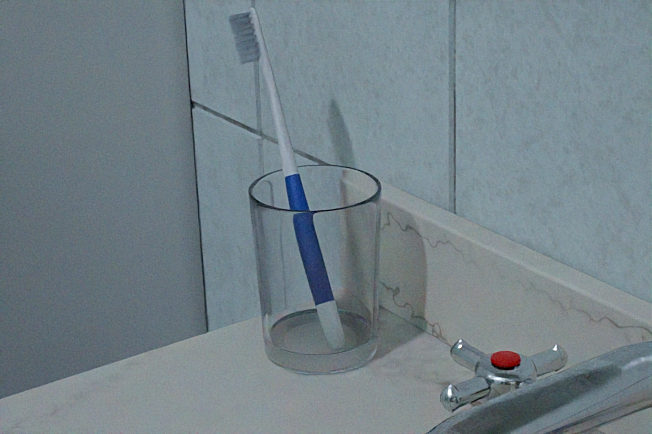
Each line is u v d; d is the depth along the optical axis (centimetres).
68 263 98.5
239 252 99.9
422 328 79.5
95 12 94.1
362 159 84.0
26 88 92.9
